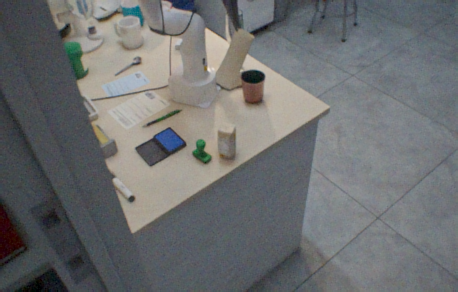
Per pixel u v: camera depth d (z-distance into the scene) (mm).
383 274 1720
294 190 1467
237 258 1468
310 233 1878
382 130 2337
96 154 621
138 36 1553
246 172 1189
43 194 597
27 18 453
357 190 2041
